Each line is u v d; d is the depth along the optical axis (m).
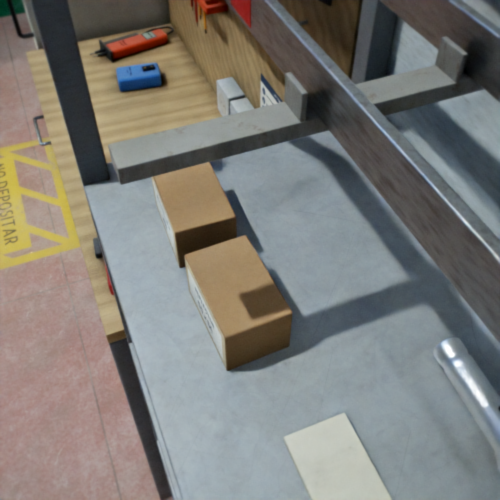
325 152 0.802
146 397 0.962
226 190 0.751
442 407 0.552
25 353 2.123
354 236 0.698
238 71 1.396
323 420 0.543
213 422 0.542
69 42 0.619
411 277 0.656
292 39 0.448
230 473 0.511
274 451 0.524
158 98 1.630
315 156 0.796
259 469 0.513
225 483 0.505
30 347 2.140
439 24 0.498
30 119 3.059
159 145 0.423
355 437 0.524
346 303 0.632
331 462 0.509
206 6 1.325
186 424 0.540
